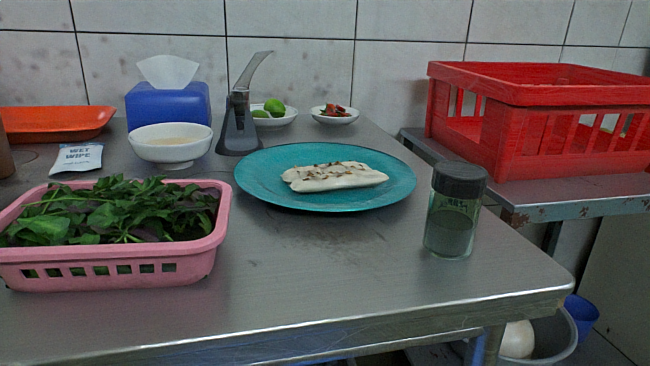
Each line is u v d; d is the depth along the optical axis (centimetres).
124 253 27.2
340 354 34.9
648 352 102.7
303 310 29.0
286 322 27.9
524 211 56.6
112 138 62.4
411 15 82.5
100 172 50.2
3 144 46.4
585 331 97.0
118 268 29.4
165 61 65.2
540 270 34.9
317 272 33.3
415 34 84.2
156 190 35.1
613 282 111.0
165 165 51.5
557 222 110.5
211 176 50.5
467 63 80.8
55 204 32.4
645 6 94.8
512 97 56.9
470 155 70.1
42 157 53.9
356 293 31.0
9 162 47.4
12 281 28.2
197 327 27.1
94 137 62.1
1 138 46.1
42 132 57.3
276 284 31.6
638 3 94.0
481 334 38.3
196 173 51.2
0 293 29.3
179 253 27.8
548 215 58.0
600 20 93.3
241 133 58.1
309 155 56.2
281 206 43.9
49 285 28.7
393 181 48.1
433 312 30.4
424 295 31.2
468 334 37.9
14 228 28.3
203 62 76.5
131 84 75.0
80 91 73.5
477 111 85.0
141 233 30.2
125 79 74.4
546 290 32.6
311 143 58.5
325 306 29.5
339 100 85.8
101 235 30.1
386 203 41.2
